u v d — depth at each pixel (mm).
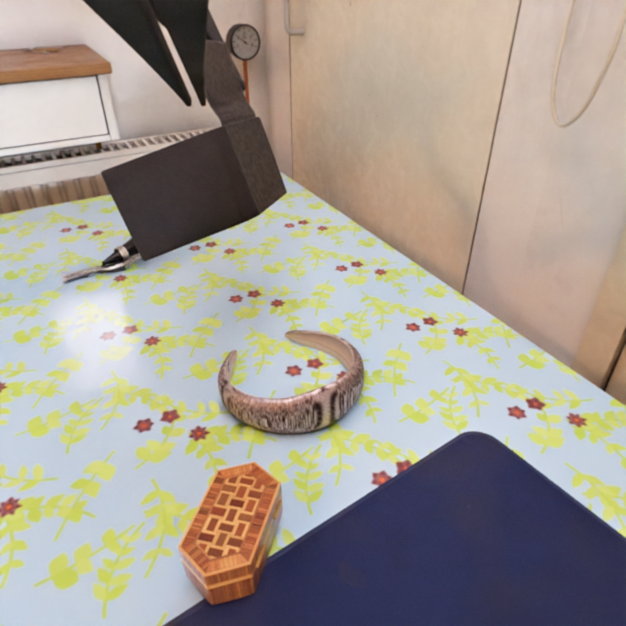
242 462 470
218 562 351
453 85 795
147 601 370
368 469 463
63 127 961
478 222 829
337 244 817
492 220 802
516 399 535
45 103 928
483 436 491
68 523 420
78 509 431
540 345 788
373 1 901
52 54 999
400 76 894
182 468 465
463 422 509
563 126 627
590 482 452
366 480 454
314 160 1242
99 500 438
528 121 697
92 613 363
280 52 1240
